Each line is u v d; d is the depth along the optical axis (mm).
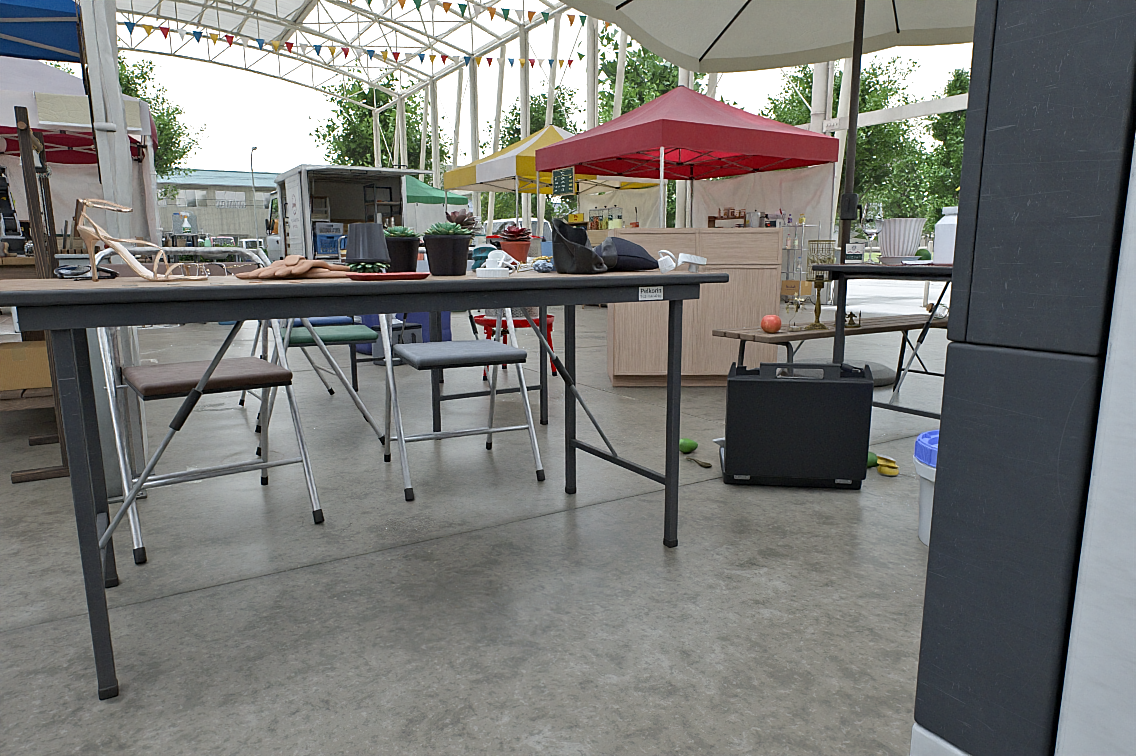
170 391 1790
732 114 9998
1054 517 389
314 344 2793
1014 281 394
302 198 10003
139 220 9982
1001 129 392
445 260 1629
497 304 1506
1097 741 381
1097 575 374
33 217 2360
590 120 16042
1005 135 391
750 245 3949
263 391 2271
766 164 11115
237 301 1251
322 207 11717
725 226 12014
